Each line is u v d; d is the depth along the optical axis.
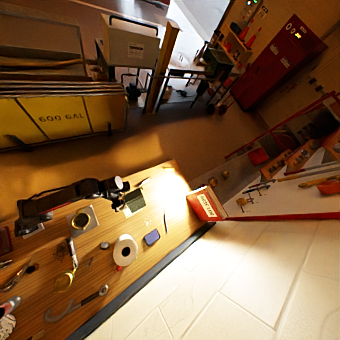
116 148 2.020
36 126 1.403
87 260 0.746
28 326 0.586
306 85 3.298
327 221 0.514
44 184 1.509
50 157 1.635
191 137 2.770
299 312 0.305
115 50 1.383
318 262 0.387
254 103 3.900
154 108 2.521
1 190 1.353
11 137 1.315
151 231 0.923
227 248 0.675
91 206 0.846
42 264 0.674
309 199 0.680
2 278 0.609
